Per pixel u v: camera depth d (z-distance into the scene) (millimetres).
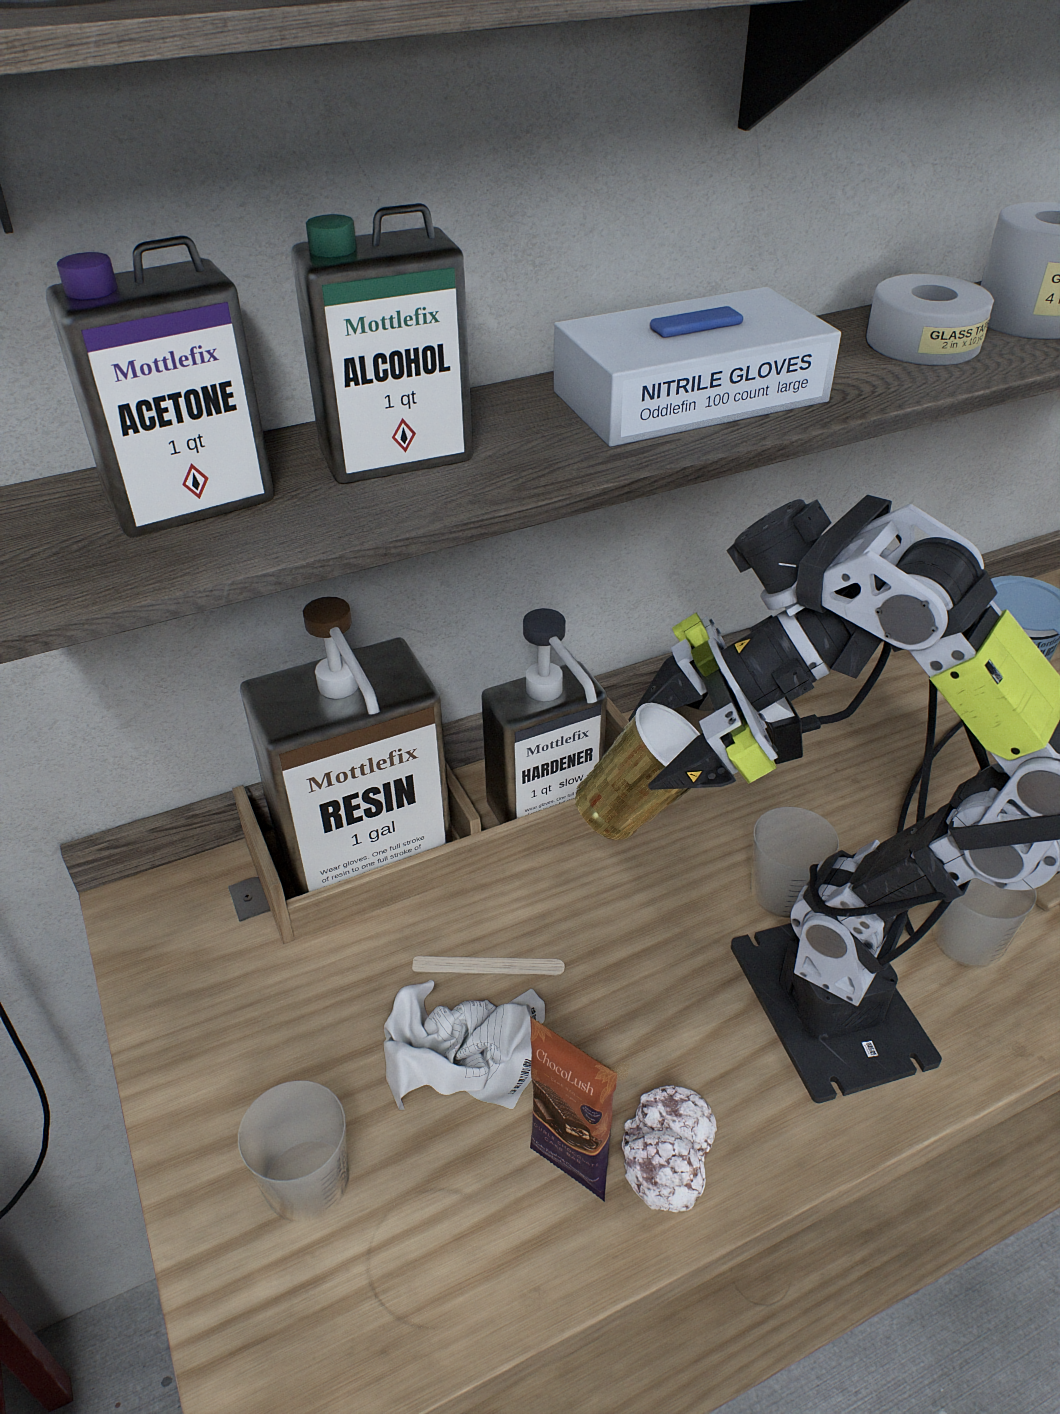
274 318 895
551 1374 1399
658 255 1016
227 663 1077
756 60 919
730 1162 914
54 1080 1329
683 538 1249
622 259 1003
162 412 761
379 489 863
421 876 1119
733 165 995
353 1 588
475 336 984
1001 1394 1571
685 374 897
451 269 788
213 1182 905
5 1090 1302
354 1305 831
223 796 1163
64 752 1056
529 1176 907
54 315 723
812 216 1065
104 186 786
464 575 1141
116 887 1146
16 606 745
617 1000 1036
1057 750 716
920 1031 997
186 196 813
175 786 1140
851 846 1181
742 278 1072
